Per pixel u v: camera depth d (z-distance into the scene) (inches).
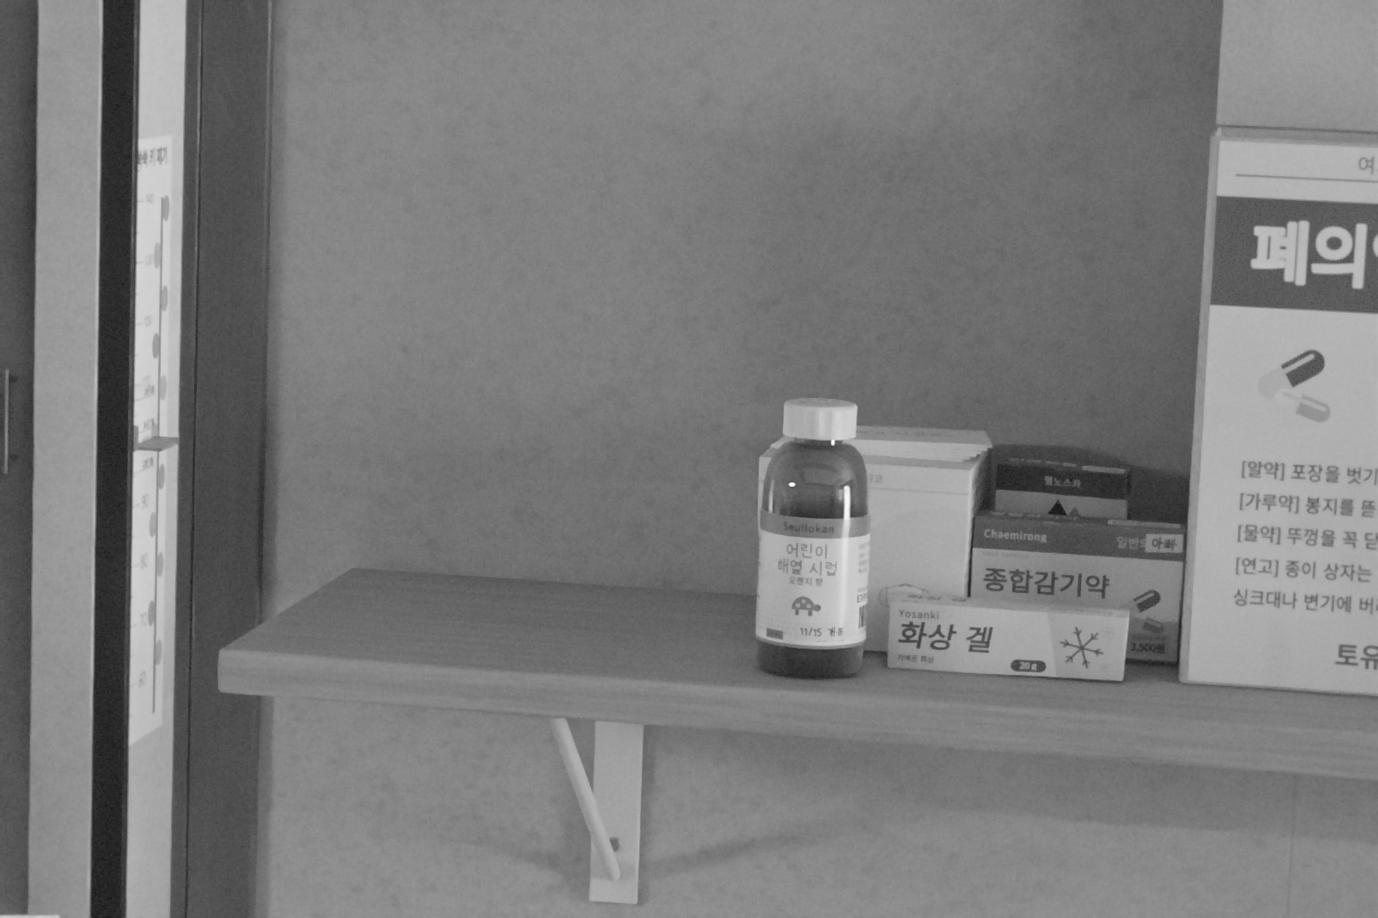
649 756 67.72
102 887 220.01
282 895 69.39
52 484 216.75
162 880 235.02
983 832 66.78
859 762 67.01
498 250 66.89
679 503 66.94
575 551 67.42
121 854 219.50
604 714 58.75
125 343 214.96
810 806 67.30
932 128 65.16
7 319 219.06
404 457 67.76
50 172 214.07
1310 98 61.85
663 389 66.70
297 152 67.31
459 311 67.18
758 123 65.70
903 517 61.23
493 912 68.69
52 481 216.72
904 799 66.96
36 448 216.62
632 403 66.84
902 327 65.75
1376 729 56.92
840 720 58.07
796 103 65.53
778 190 65.81
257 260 67.41
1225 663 59.80
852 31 65.17
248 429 67.90
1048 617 59.76
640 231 66.37
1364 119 61.69
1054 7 64.47
